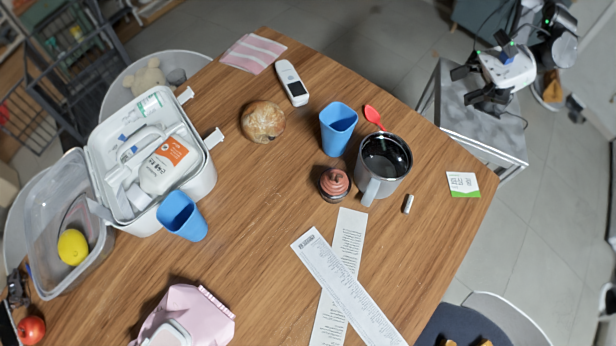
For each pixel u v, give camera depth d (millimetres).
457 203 519
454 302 1174
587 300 1154
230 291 464
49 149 1459
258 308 456
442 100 656
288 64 599
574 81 1522
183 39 1754
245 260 481
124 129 528
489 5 1397
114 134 524
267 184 527
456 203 519
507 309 626
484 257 1240
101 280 464
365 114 573
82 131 1318
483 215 512
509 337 666
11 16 1830
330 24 1788
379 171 529
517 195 1355
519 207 1331
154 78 675
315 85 611
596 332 1091
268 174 534
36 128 1535
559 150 1482
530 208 1331
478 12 1499
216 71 631
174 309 416
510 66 387
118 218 440
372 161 536
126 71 782
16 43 1954
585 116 1627
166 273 472
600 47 1161
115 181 470
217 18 1834
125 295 457
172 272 473
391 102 598
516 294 1179
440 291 465
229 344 436
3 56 1895
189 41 1741
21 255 665
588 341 1078
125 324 440
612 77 1224
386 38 1747
